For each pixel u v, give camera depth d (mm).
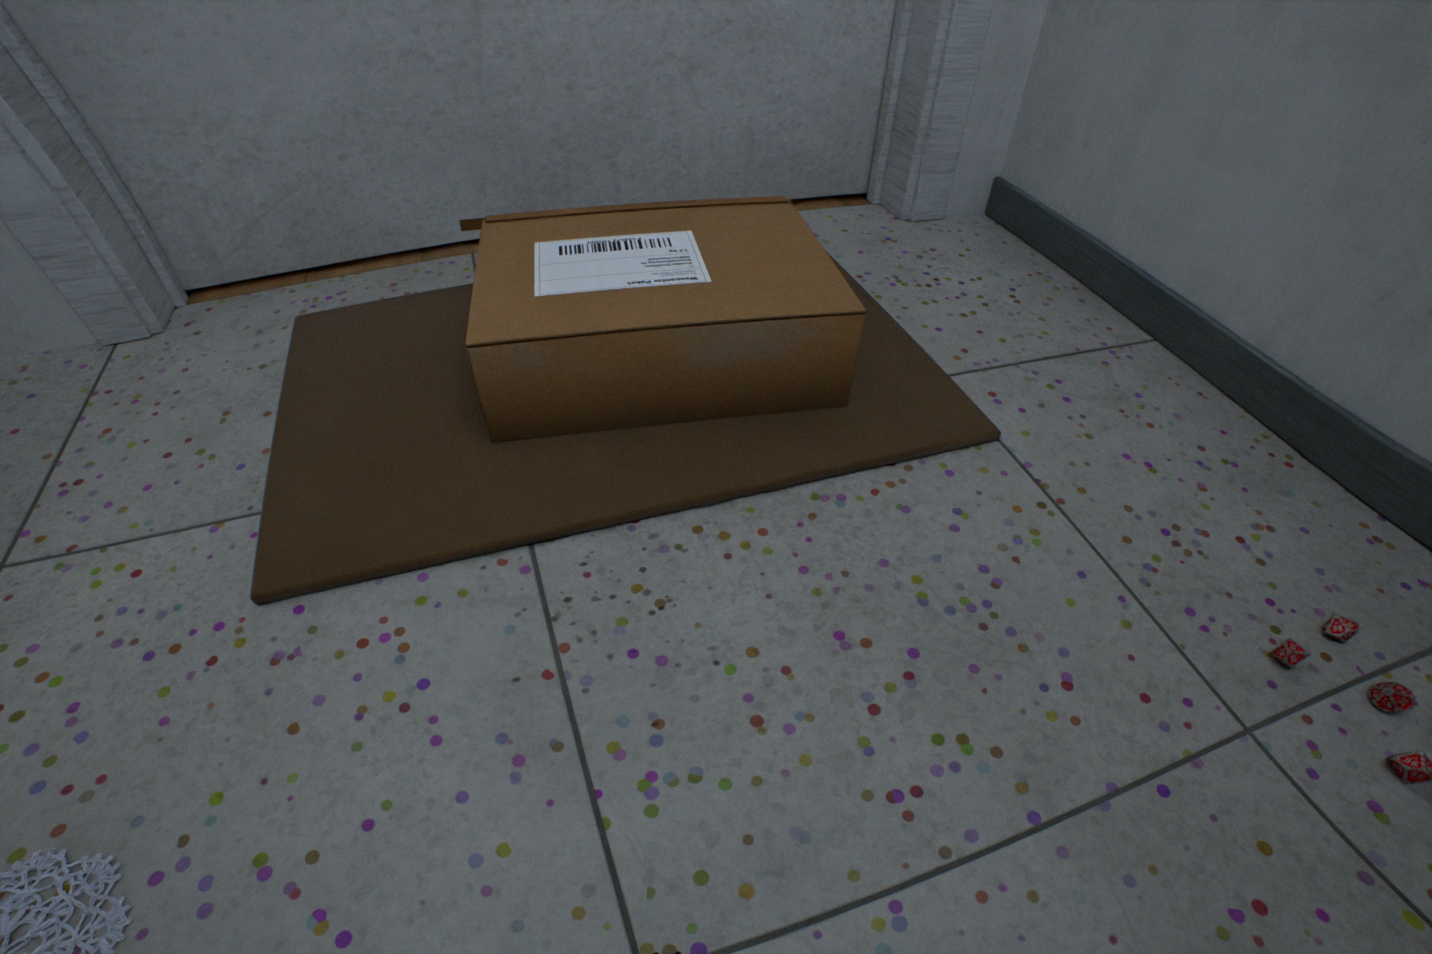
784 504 548
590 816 378
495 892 346
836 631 468
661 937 334
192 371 661
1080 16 723
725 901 347
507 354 515
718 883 354
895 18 789
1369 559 518
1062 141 799
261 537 497
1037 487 568
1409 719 420
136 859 347
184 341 700
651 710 425
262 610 464
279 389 640
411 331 691
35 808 364
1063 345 721
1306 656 437
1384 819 375
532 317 527
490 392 537
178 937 323
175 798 370
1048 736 414
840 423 601
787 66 803
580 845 366
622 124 797
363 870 350
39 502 530
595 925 337
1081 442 610
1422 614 481
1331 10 518
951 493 560
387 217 785
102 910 330
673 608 478
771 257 602
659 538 521
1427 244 494
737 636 464
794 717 423
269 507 518
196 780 378
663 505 530
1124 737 412
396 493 532
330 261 798
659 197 881
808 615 476
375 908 337
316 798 376
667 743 410
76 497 535
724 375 568
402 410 602
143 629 449
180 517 523
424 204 789
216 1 591
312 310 742
